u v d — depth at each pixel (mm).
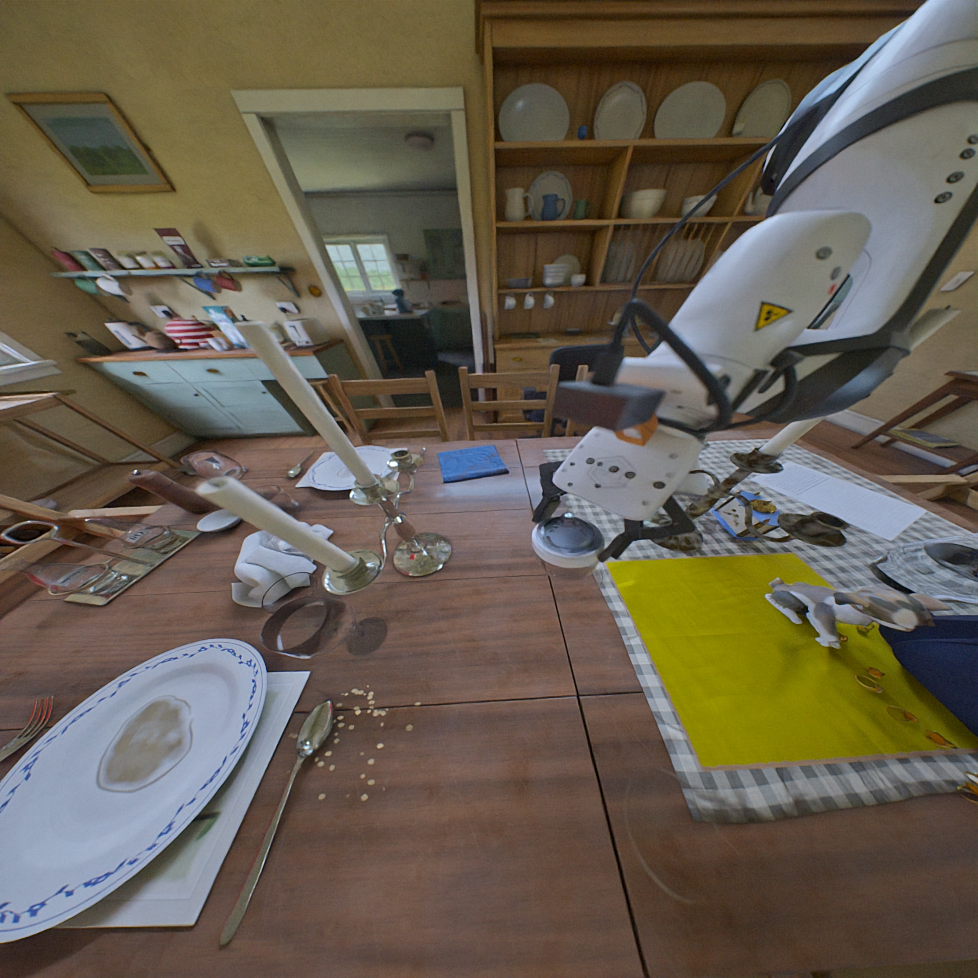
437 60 1155
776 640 395
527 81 1193
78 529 794
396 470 445
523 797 281
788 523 330
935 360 1815
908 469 1787
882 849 251
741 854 250
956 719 321
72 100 1181
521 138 1304
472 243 1653
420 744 315
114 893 239
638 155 1308
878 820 264
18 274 1511
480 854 254
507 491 694
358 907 233
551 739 316
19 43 1082
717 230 1522
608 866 247
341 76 1176
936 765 292
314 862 252
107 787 287
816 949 214
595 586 473
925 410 1872
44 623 442
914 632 360
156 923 227
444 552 527
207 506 650
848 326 211
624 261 1582
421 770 298
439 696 352
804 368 211
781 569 490
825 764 294
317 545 219
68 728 319
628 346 1848
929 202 189
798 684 352
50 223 1505
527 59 1135
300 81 1181
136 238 1573
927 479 807
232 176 1395
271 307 1900
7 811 269
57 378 1622
